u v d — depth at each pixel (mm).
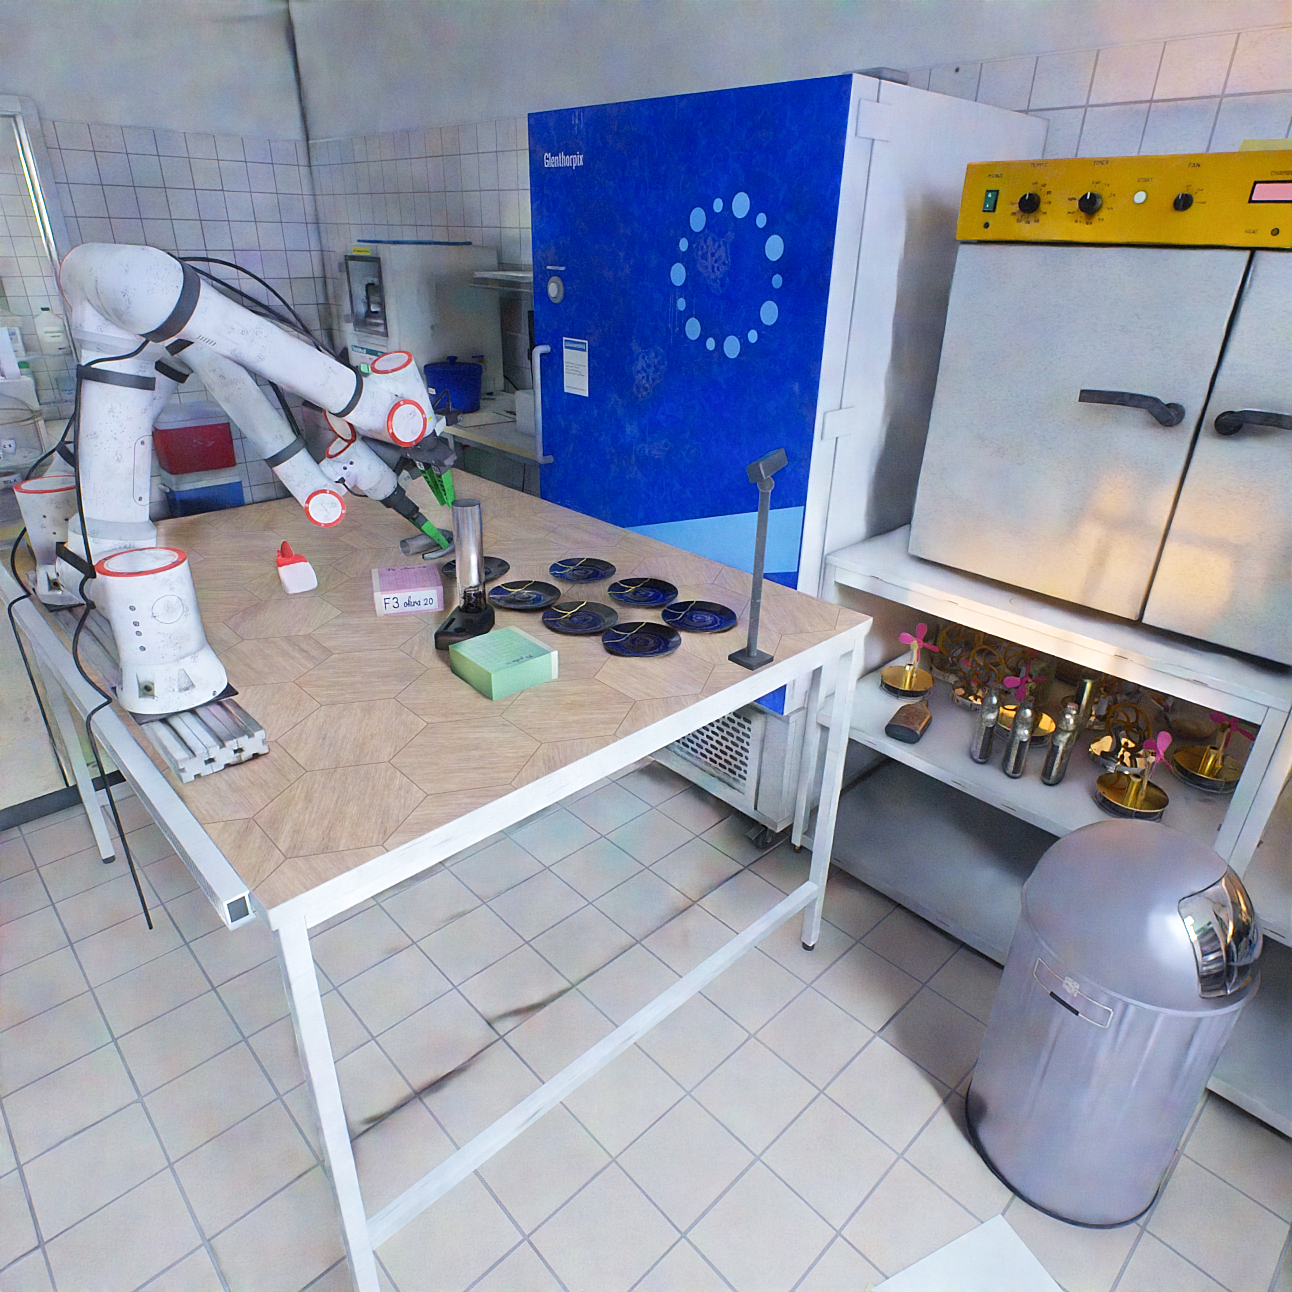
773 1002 1977
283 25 4655
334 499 1727
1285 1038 1826
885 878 2254
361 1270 1304
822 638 1639
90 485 1245
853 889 2326
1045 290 1614
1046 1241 1517
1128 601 1667
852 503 2077
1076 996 1375
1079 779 1980
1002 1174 1607
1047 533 1744
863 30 2451
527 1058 1828
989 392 1746
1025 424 1713
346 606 1725
